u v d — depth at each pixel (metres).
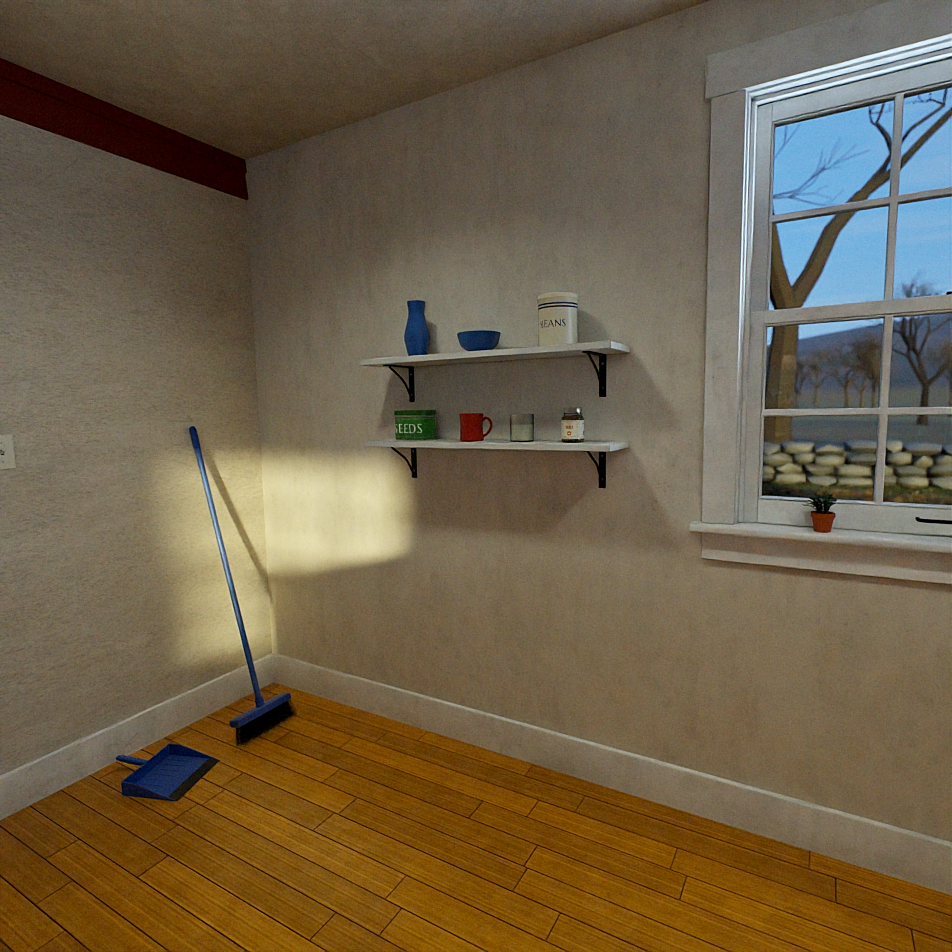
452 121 2.121
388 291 2.339
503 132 2.027
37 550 2.027
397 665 2.514
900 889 1.607
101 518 2.202
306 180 2.495
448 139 2.136
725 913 1.542
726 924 1.509
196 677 2.566
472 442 1.992
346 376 2.494
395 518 2.438
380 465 2.450
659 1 1.672
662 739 1.961
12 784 1.976
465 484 2.249
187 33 1.774
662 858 1.733
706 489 1.794
